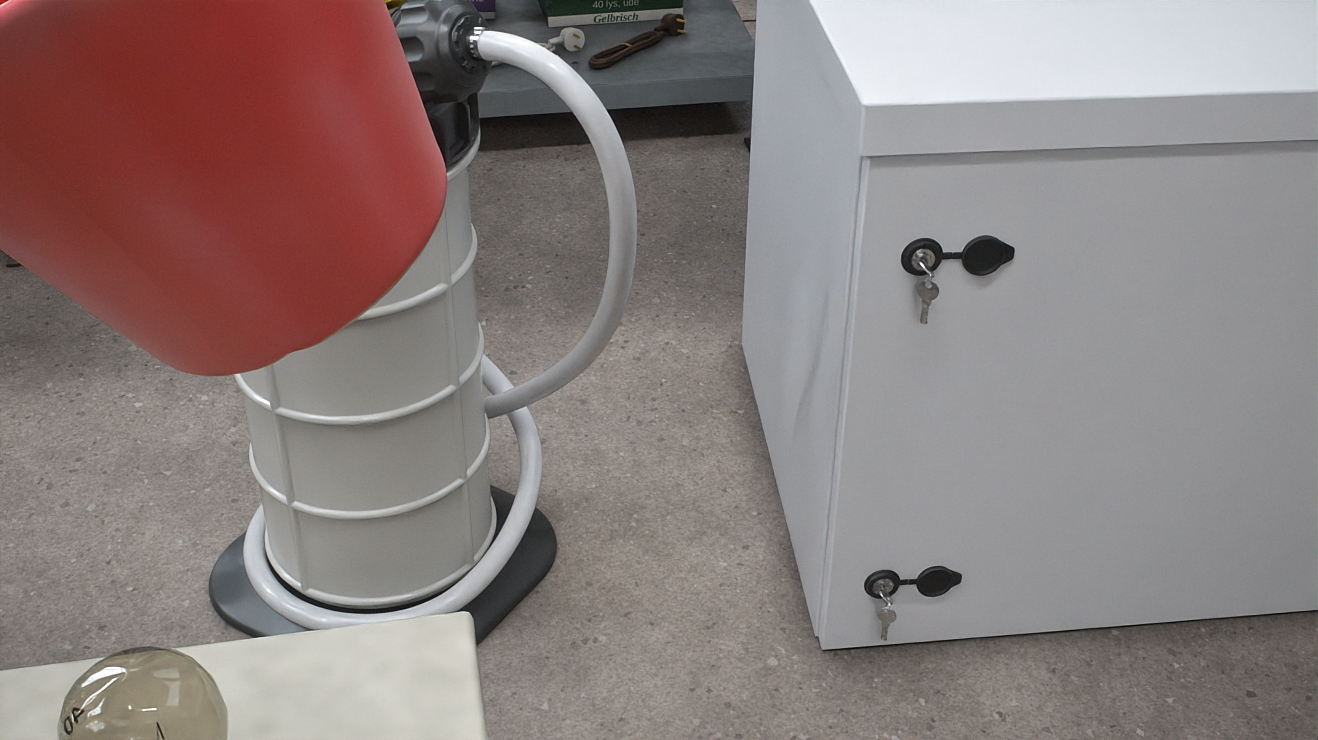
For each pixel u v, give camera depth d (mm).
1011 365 1550
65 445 1989
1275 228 1500
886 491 1623
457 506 1695
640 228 2473
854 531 1650
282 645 694
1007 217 1448
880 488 1620
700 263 2396
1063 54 1462
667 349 2210
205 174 288
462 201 1535
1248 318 1560
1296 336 1582
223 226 297
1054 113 1386
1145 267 1504
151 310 311
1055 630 1784
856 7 1546
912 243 1447
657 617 1784
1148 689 1725
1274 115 1420
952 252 1462
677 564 1856
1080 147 1408
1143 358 1570
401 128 323
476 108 1513
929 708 1690
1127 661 1758
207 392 2089
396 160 322
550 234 2448
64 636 1725
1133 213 1466
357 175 312
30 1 254
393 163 321
